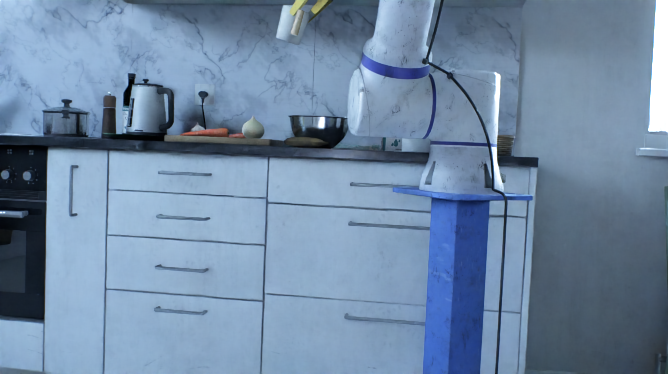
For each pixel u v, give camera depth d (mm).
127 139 2222
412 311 2022
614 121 2479
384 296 2032
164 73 2720
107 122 2469
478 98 1499
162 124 2528
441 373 1564
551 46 2501
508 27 2508
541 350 2558
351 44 2600
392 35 1402
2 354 2237
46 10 2785
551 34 2499
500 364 1989
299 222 2062
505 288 1977
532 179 1949
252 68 2663
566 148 2510
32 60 2805
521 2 2419
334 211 2044
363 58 1464
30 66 2808
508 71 2515
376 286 2035
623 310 2506
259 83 2662
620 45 2464
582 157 2503
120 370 2175
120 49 2744
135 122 2501
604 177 2494
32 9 2795
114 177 2147
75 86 2781
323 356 2070
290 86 2644
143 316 2154
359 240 2036
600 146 2491
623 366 2515
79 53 2772
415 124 1492
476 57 2531
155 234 2135
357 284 2043
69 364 2201
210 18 2680
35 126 2817
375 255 2031
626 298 2502
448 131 1515
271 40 2647
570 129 2505
